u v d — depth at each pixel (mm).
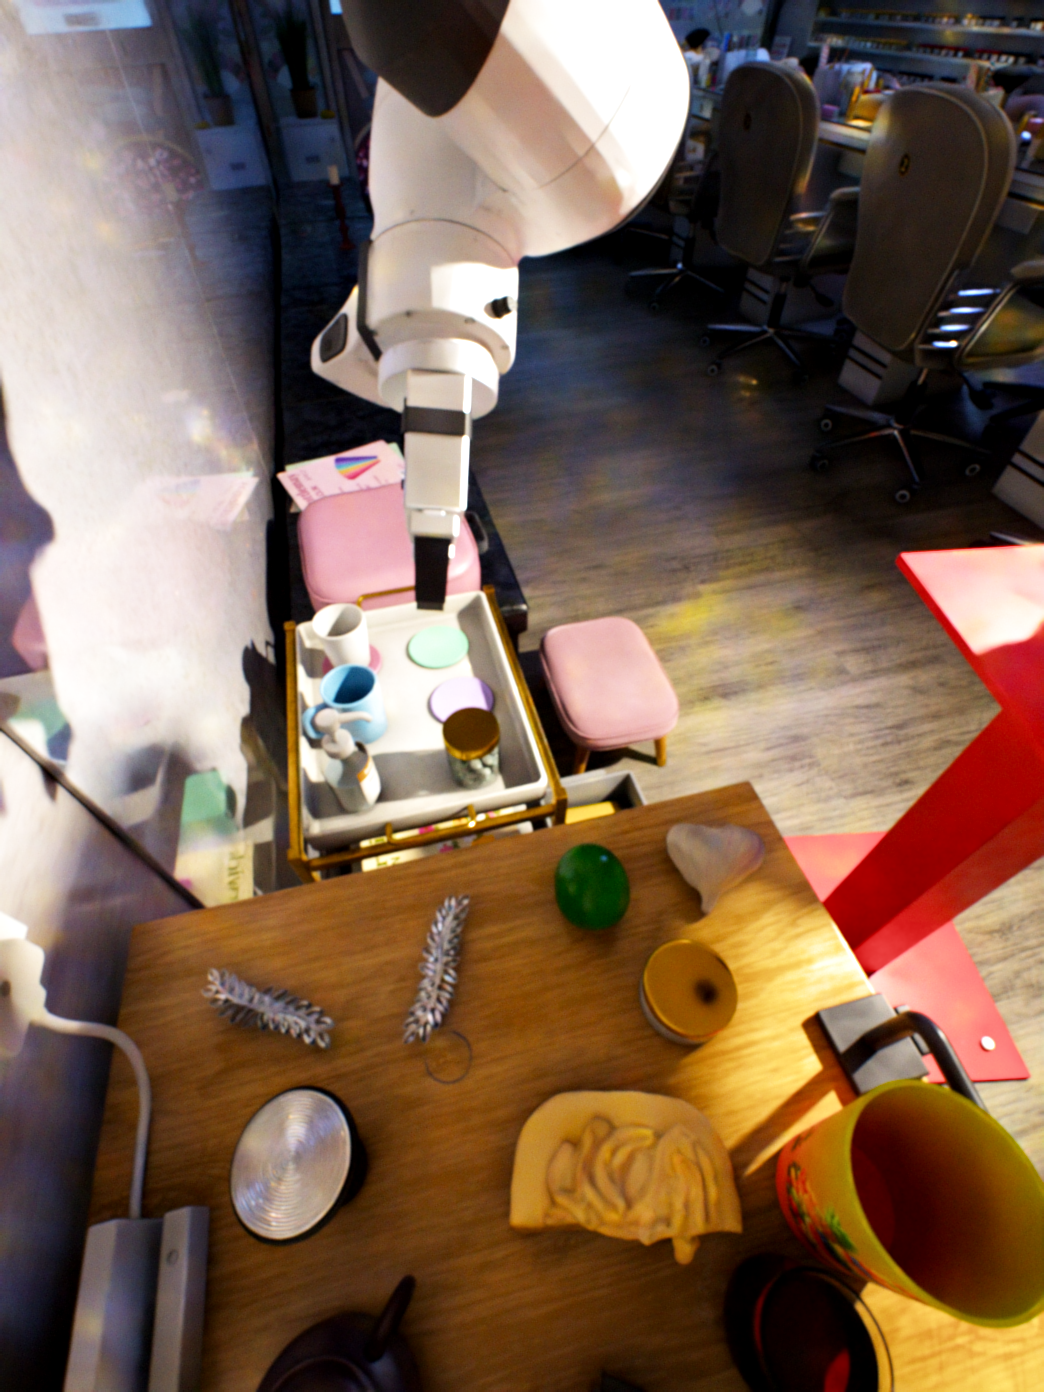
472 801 741
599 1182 324
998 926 1170
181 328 983
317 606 1112
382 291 329
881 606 1748
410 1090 395
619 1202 315
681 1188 315
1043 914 1180
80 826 455
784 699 1545
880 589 1794
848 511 2048
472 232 323
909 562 652
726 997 395
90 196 712
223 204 1655
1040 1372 306
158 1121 390
